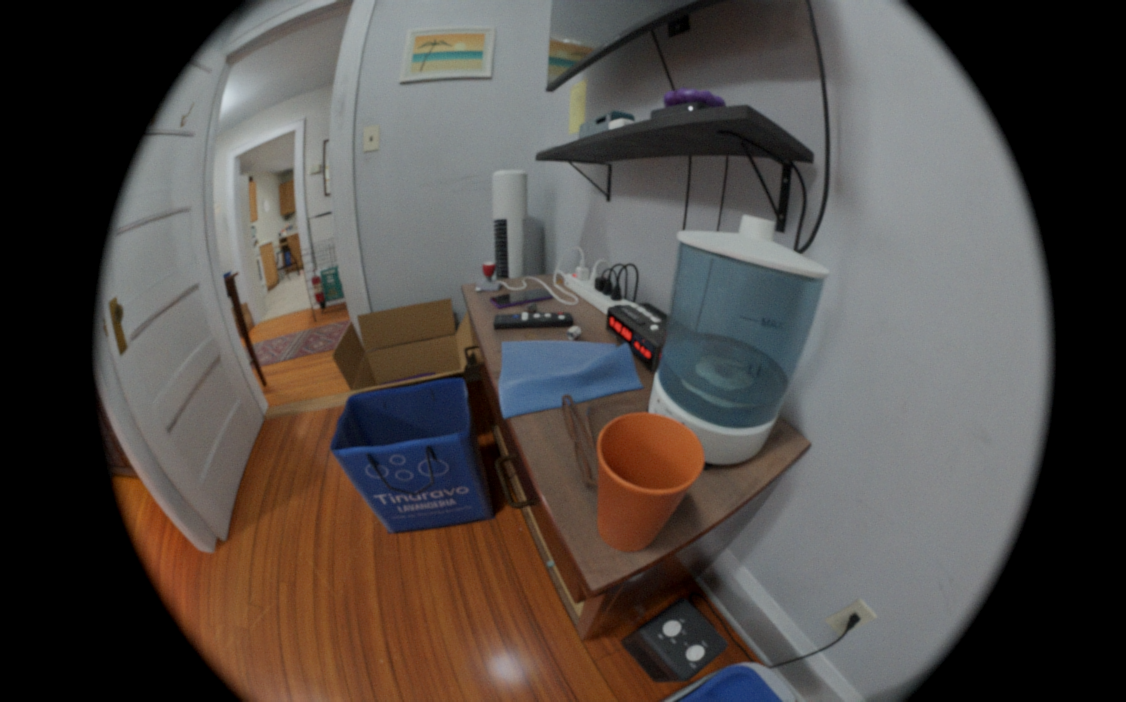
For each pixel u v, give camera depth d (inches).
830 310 12.77
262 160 93.02
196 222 16.26
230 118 29.05
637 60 19.97
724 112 8.47
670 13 8.73
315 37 23.84
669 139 14.06
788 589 15.06
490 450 43.38
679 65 16.29
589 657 18.56
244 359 36.46
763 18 7.83
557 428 14.28
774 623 14.89
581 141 18.92
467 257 48.27
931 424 6.91
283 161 118.55
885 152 6.58
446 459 25.94
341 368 33.03
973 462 3.64
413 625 19.07
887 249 8.60
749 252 8.03
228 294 34.69
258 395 40.28
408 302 47.07
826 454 13.64
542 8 28.68
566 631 21.19
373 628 17.11
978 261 3.30
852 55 4.71
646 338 18.31
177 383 14.06
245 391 34.24
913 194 6.06
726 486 11.02
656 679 14.62
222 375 27.30
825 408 13.74
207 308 23.11
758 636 16.35
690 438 8.06
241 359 34.98
